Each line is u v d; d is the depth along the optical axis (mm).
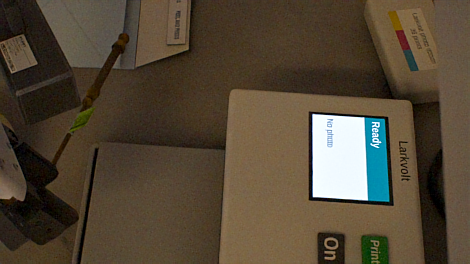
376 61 892
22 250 762
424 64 862
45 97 499
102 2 911
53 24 892
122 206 760
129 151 791
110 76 869
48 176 663
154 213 757
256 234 702
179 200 765
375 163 742
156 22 905
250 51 893
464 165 140
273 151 746
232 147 746
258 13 921
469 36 144
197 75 874
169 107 851
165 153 791
